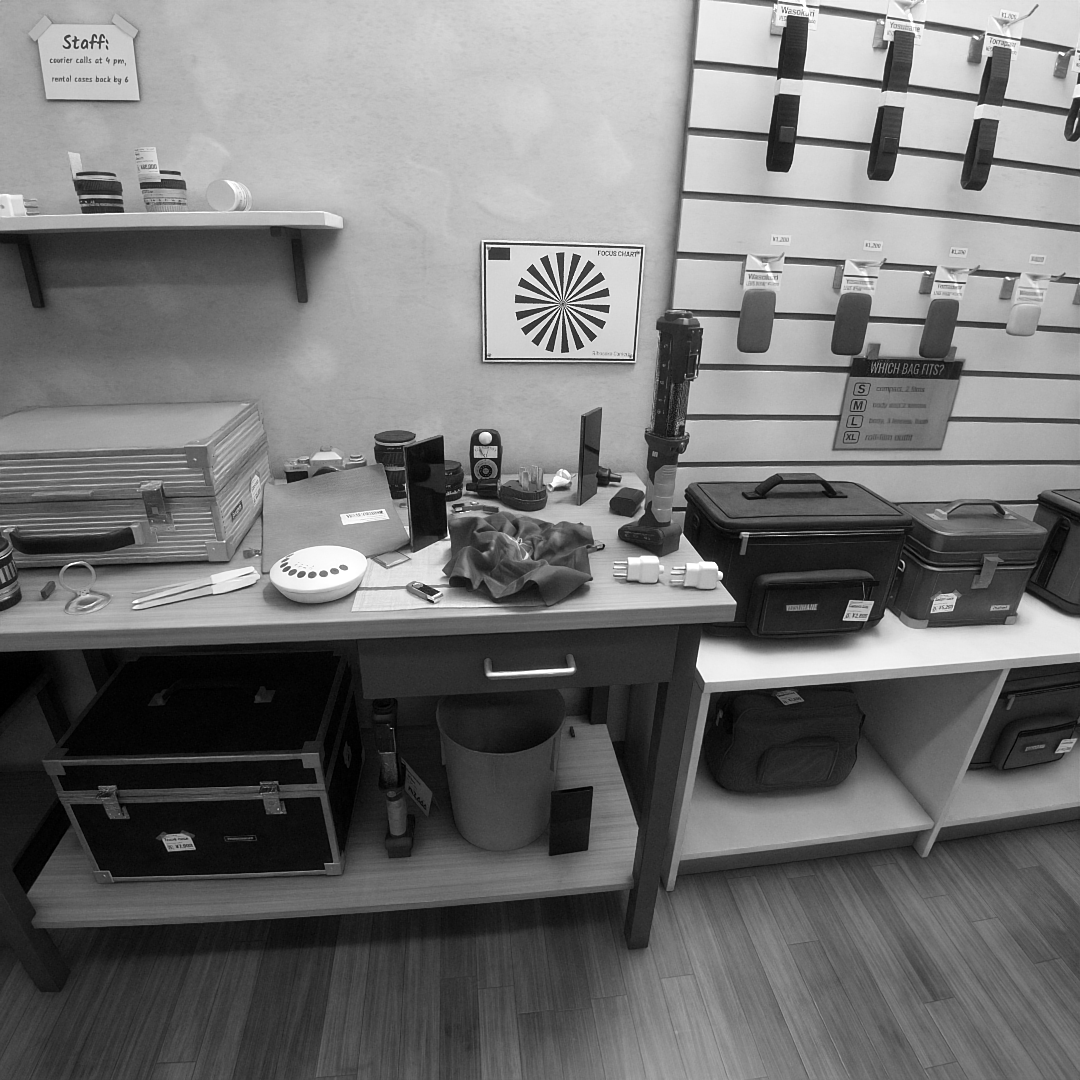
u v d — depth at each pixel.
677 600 0.828
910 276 1.181
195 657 1.213
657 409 0.882
